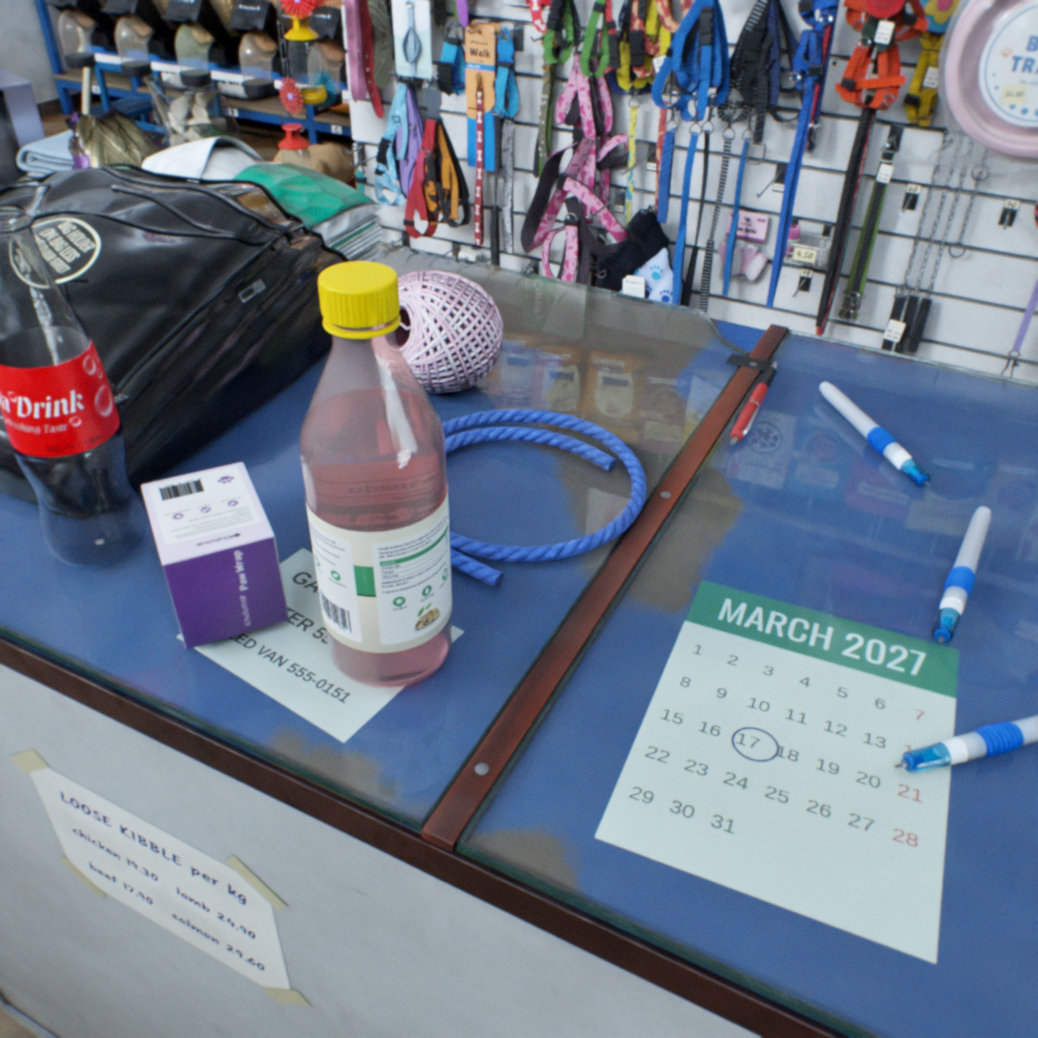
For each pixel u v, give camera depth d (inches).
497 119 79.49
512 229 86.08
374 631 18.54
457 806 17.41
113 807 24.29
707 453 27.10
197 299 27.93
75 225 29.16
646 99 75.87
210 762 19.43
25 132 141.84
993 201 68.39
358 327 15.39
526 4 73.15
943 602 21.55
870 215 70.98
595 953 16.42
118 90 180.57
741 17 69.52
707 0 65.90
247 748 18.54
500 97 78.30
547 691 19.70
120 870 26.70
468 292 27.91
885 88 63.51
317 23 95.37
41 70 185.84
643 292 81.32
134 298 27.25
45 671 20.83
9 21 177.27
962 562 22.47
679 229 75.42
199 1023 31.44
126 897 27.76
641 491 24.86
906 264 73.48
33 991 40.69
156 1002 32.50
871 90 65.09
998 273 70.80
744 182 75.82
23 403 19.63
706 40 66.87
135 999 33.57
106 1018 37.16
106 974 33.56
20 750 25.25
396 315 15.74
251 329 28.36
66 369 19.58
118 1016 36.08
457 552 22.73
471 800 17.51
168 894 25.92
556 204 81.58
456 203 83.95
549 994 18.76
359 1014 24.17
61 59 188.97
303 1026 26.71
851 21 62.24
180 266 28.25
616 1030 18.29
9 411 19.90
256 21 98.15
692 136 71.25
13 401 19.67
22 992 41.86
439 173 83.44
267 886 22.43
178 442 26.06
